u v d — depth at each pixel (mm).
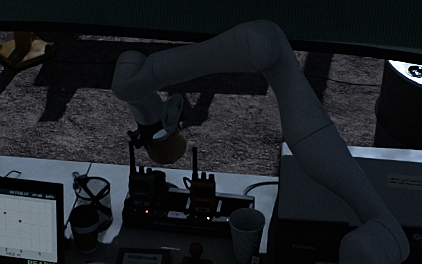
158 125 1865
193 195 1890
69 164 2144
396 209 1760
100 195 1910
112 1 1955
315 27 1930
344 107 3668
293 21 1925
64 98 3750
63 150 3429
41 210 1727
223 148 3429
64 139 3491
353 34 1930
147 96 1703
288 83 1509
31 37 4150
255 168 3318
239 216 1836
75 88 3818
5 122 3599
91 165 2140
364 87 3801
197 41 1994
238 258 1837
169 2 1932
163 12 1954
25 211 1735
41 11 2007
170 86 3824
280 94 1520
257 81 3852
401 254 1430
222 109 3665
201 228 1903
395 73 2536
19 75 3916
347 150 1466
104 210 1950
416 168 1874
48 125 3577
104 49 4110
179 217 1902
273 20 1928
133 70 1681
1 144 3467
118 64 1698
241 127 3551
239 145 3445
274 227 1939
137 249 1862
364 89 3787
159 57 1622
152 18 1970
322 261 1735
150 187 1899
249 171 3301
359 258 1412
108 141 3477
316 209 1763
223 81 3854
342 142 1466
